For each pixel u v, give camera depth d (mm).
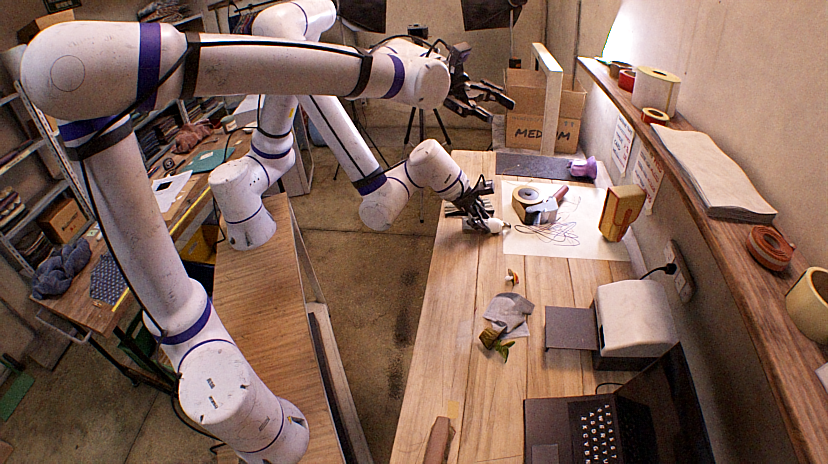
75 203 2022
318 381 841
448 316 933
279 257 1189
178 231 1336
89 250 1216
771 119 409
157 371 1232
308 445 712
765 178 440
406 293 2138
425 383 795
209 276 1897
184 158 1867
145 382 1545
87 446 1308
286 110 1055
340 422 1321
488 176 1408
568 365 787
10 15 1364
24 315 1780
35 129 1728
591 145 1635
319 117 840
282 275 1125
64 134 328
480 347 855
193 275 1938
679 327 741
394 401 1633
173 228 1329
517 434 678
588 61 1095
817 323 241
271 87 437
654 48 846
